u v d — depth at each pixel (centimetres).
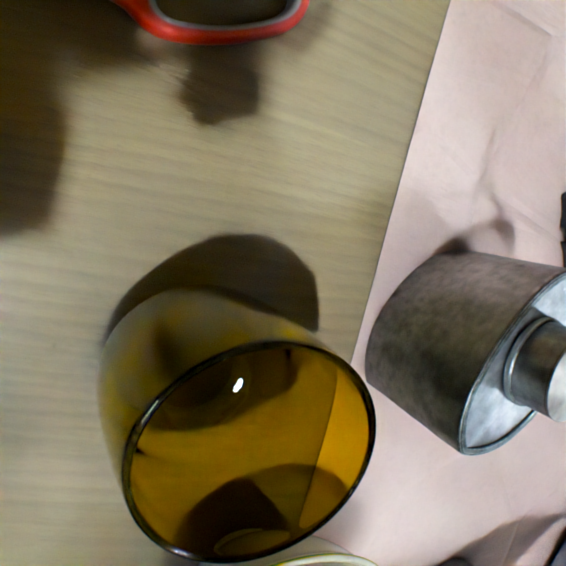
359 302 24.1
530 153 27.1
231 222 20.6
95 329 19.1
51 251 17.8
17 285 17.5
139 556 22.1
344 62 21.1
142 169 18.6
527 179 27.4
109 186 18.2
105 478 20.5
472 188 25.7
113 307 19.2
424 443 28.4
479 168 25.6
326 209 22.3
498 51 24.7
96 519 20.7
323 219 22.3
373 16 21.2
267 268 21.7
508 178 26.7
